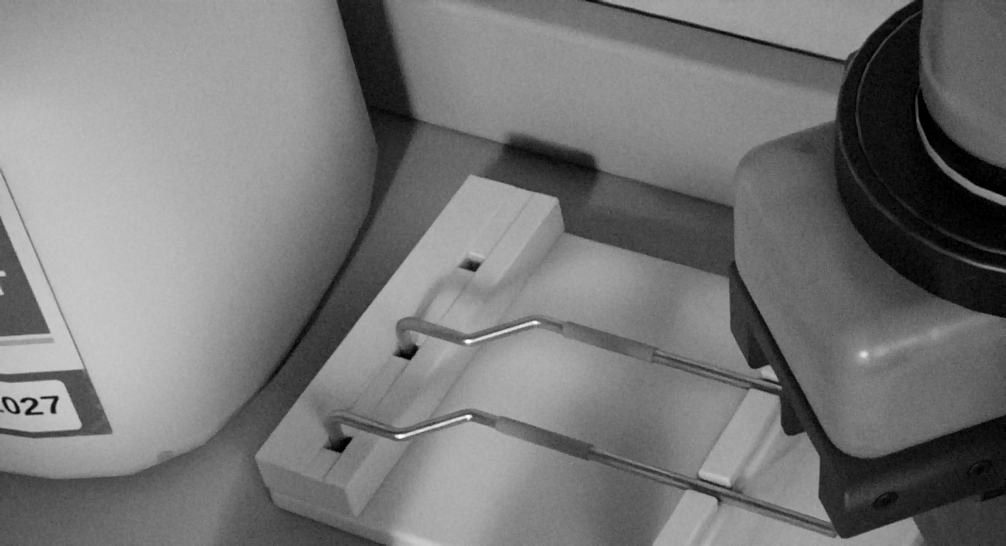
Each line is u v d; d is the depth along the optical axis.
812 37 0.641
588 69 0.669
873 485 0.447
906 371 0.423
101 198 0.584
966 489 0.459
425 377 0.629
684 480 0.578
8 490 0.654
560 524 0.605
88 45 0.573
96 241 0.591
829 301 0.426
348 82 0.678
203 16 0.594
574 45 0.665
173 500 0.642
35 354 0.611
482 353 0.648
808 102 0.634
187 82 0.594
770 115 0.644
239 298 0.636
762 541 0.592
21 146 0.566
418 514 0.615
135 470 0.643
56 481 0.653
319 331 0.674
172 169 0.597
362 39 0.710
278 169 0.640
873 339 0.420
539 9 0.672
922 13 0.447
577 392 0.633
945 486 0.456
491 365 0.645
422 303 0.647
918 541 0.589
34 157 0.570
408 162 0.714
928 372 0.426
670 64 0.651
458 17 0.682
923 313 0.422
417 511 0.616
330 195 0.669
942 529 0.505
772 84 0.638
